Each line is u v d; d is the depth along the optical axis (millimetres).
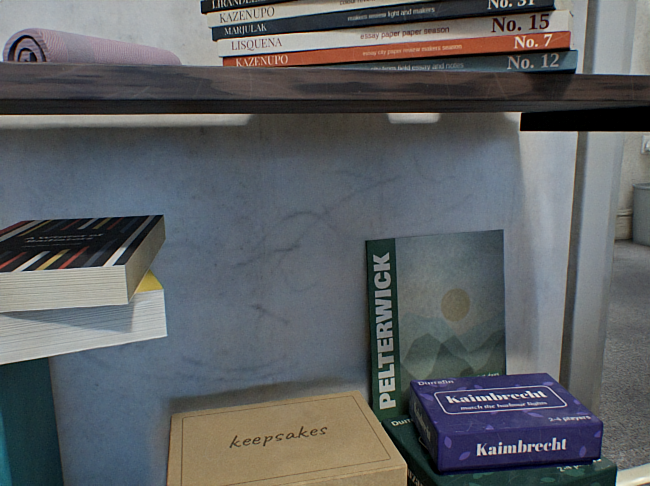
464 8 307
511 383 564
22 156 469
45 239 365
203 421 487
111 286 291
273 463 424
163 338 537
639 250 2449
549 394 540
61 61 329
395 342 603
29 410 377
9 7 446
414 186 593
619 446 965
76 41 340
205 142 515
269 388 583
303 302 577
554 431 484
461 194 614
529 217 649
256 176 537
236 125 521
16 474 322
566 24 295
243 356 567
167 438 558
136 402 540
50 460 442
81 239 362
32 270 283
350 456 432
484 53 312
